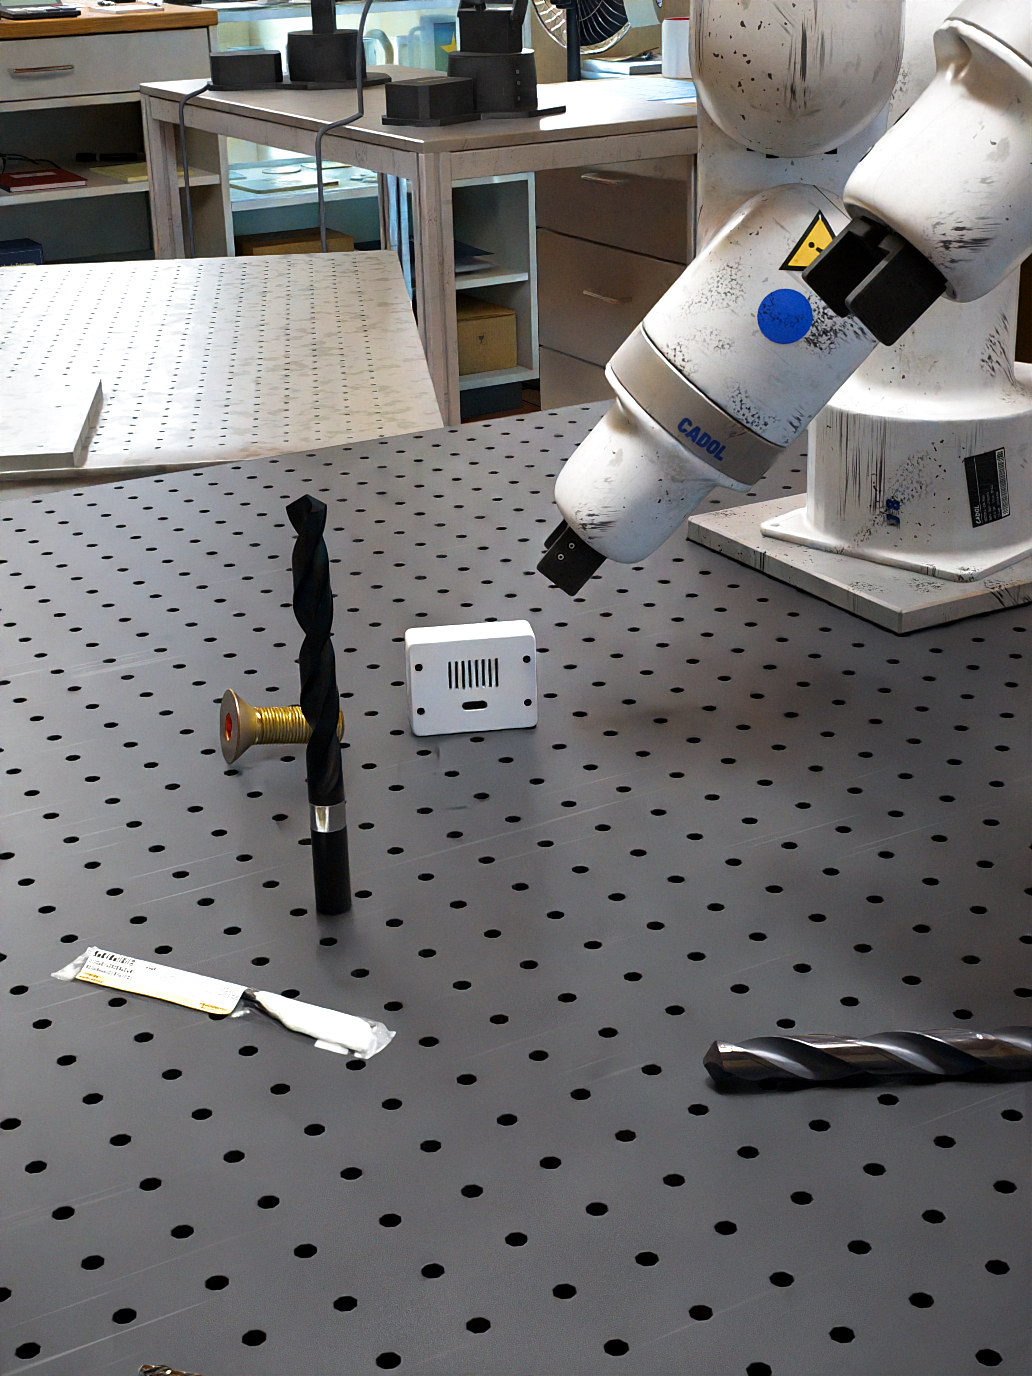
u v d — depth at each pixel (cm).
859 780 81.3
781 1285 53.4
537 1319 51.7
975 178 58.6
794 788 80.7
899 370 100.4
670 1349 50.5
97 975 68.3
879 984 66.6
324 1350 50.8
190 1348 51.0
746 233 77.2
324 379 180.4
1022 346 342.6
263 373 183.2
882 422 99.4
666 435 79.0
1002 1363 49.7
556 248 345.3
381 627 99.1
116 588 105.6
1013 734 85.1
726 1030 64.2
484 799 80.6
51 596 104.7
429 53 458.6
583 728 86.9
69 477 156.0
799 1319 51.4
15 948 70.4
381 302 211.7
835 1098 60.5
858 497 101.6
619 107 294.5
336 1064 63.0
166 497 120.8
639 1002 65.9
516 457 126.9
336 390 176.5
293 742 84.9
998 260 59.3
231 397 175.1
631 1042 63.7
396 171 272.7
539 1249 54.3
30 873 75.6
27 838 78.4
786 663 93.3
